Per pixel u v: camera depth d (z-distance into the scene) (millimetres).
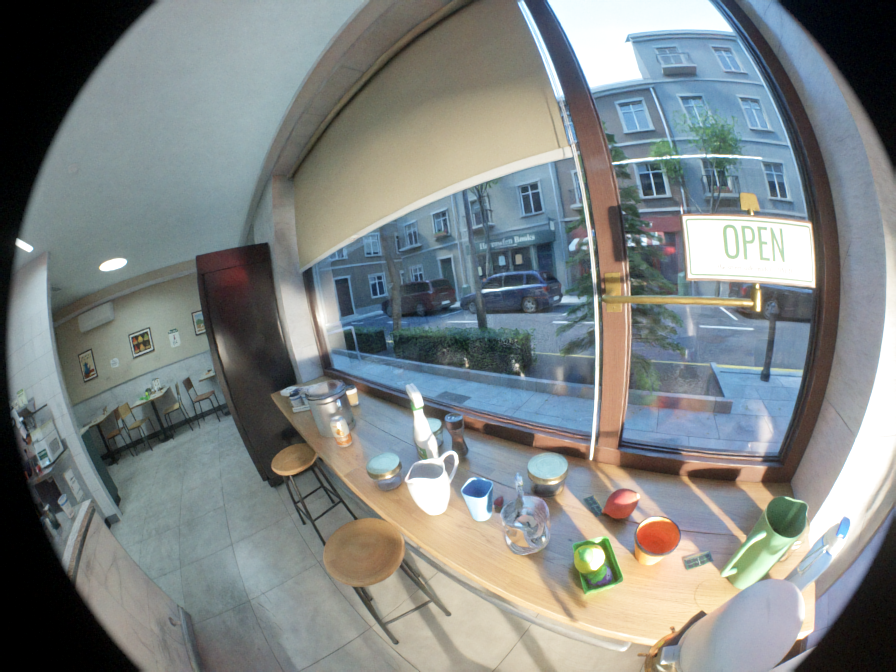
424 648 623
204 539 950
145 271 2048
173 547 723
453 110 610
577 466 676
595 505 521
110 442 1354
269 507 1462
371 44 570
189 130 652
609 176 467
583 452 698
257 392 1638
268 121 1049
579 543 391
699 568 253
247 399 1570
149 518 825
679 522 382
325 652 516
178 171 921
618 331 563
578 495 570
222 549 939
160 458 1754
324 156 1137
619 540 406
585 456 696
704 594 194
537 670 469
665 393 2126
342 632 653
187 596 434
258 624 533
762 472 340
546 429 792
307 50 611
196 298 3001
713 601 169
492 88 517
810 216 182
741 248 256
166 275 2459
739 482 385
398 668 508
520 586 364
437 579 1013
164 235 1609
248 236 2452
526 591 350
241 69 500
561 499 571
